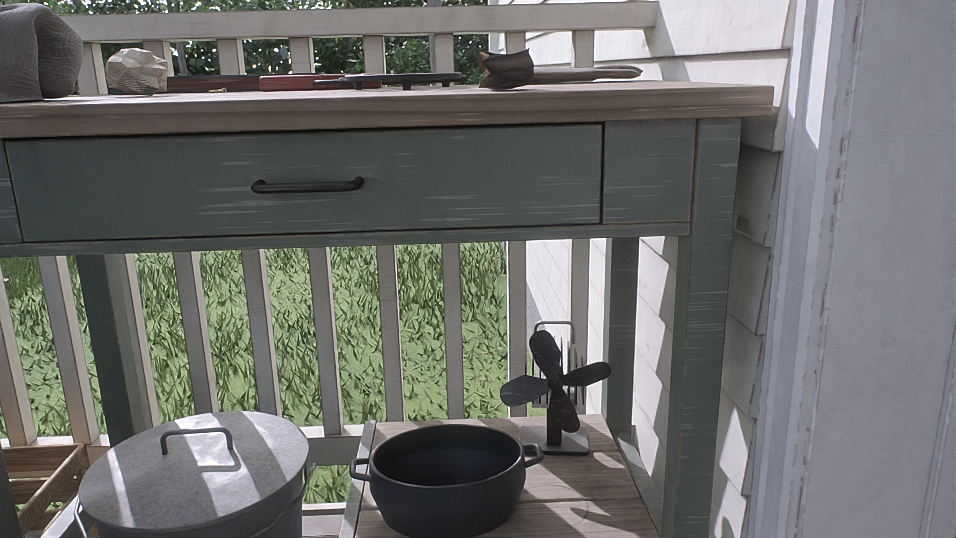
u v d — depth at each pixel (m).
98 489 0.926
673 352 0.818
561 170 0.721
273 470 0.958
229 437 0.990
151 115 0.668
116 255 1.129
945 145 0.610
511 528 0.920
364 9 1.094
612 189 0.732
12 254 0.728
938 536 0.705
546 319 2.505
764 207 0.751
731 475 0.858
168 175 0.708
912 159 0.612
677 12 1.012
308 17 1.094
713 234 0.744
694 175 0.729
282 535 0.969
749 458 0.818
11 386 1.262
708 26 0.889
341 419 1.318
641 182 0.731
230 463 0.963
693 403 0.796
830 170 0.618
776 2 0.709
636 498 0.984
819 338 0.661
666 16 1.061
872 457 0.691
